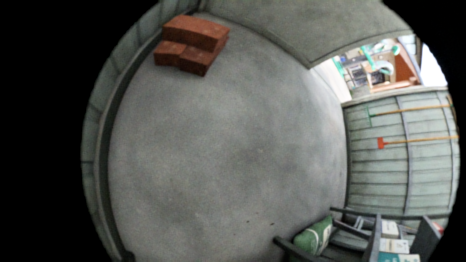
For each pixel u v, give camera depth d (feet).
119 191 0.320
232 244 0.972
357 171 3.279
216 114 0.989
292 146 1.640
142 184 0.513
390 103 2.169
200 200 0.850
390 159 2.297
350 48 1.264
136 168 0.486
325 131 2.438
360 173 3.197
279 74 1.593
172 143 0.727
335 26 0.896
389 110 2.246
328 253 1.900
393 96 2.004
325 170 2.313
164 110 0.661
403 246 0.404
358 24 0.612
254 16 0.937
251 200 1.179
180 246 0.624
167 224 0.605
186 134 0.809
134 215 0.391
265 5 0.699
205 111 0.918
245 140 1.181
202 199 0.863
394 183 2.077
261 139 1.309
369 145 2.970
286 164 1.541
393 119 2.157
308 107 2.035
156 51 0.352
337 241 2.340
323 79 2.934
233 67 1.090
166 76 0.614
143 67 0.393
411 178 1.533
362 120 3.206
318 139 2.171
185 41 0.493
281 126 1.524
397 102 1.921
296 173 1.666
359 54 8.014
